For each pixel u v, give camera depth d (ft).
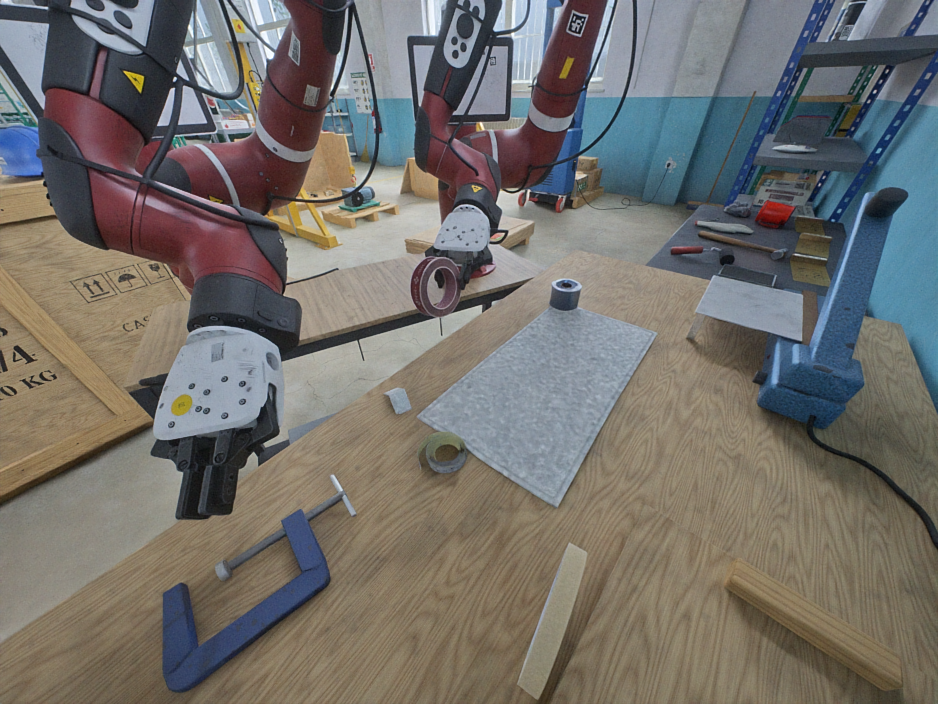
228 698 0.957
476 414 1.773
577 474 1.508
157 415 1.007
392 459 1.579
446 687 0.970
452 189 2.405
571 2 1.905
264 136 2.078
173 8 1.150
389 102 22.687
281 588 1.129
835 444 1.623
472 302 3.270
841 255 1.859
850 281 1.721
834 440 1.642
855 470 1.511
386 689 0.968
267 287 1.246
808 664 0.950
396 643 1.049
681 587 1.101
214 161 2.045
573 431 1.678
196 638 1.053
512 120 18.333
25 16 1.557
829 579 1.175
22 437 4.139
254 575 1.202
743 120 13.149
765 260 3.972
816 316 2.133
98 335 4.322
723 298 2.333
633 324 2.479
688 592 1.090
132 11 1.053
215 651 1.003
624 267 3.289
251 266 1.217
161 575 1.205
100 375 4.438
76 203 1.016
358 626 1.084
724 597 1.078
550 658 0.769
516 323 2.505
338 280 3.458
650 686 0.918
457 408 1.808
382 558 1.242
